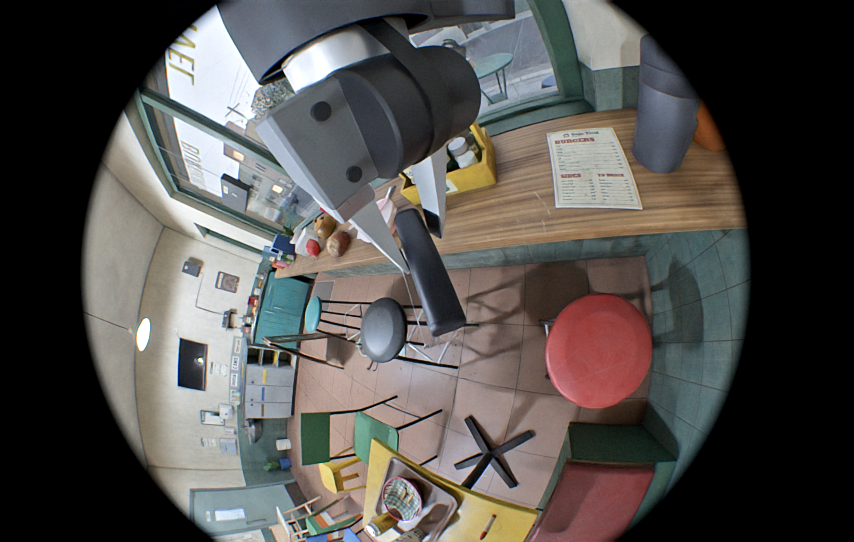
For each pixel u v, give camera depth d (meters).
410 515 0.315
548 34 0.137
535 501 0.501
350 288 2.343
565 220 0.238
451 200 0.405
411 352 1.466
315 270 0.834
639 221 0.156
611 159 0.191
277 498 1.368
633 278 0.651
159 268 1.304
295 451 2.229
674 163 0.097
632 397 0.469
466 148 0.303
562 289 0.928
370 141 0.052
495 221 0.320
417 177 0.128
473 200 0.366
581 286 0.857
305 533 0.913
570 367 0.350
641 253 0.615
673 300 0.359
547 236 0.261
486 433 0.900
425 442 1.103
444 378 1.219
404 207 0.508
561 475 0.331
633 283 0.646
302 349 2.847
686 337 0.249
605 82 0.146
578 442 0.442
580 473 0.283
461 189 0.384
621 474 0.185
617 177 0.183
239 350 2.302
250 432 1.854
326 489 1.486
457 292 1.385
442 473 0.921
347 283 2.430
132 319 0.790
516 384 0.921
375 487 0.459
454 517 0.275
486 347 1.119
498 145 0.365
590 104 0.225
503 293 1.163
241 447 1.782
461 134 0.315
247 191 0.782
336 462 1.553
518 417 0.833
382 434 0.857
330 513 1.273
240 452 1.722
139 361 0.806
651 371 0.442
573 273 0.907
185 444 0.963
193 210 0.917
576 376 0.332
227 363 2.091
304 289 3.055
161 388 1.007
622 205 0.176
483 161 0.302
